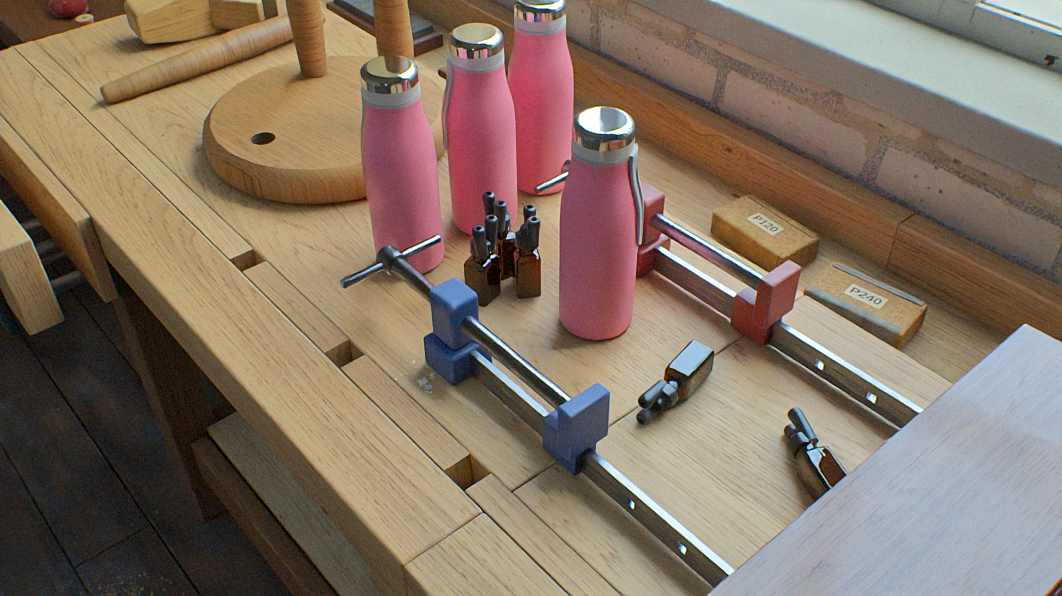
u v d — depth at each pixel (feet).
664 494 2.635
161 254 3.457
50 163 3.915
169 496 6.375
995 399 2.572
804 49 3.600
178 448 5.763
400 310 3.217
